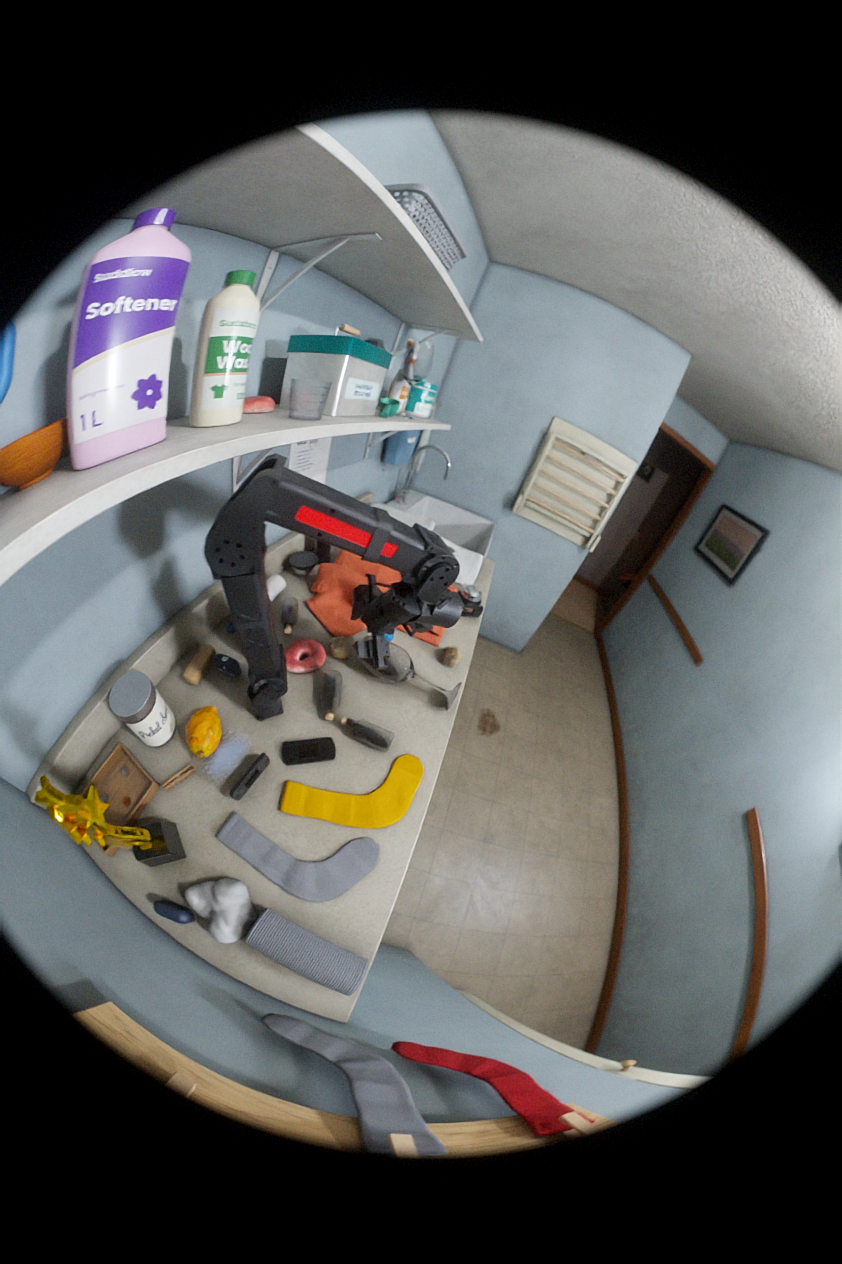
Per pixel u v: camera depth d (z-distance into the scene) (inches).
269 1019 3.60
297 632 25.88
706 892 22.58
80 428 3.11
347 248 7.10
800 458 22.08
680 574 70.16
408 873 40.19
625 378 36.86
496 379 46.15
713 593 54.11
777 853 14.28
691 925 20.11
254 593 11.87
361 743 20.60
